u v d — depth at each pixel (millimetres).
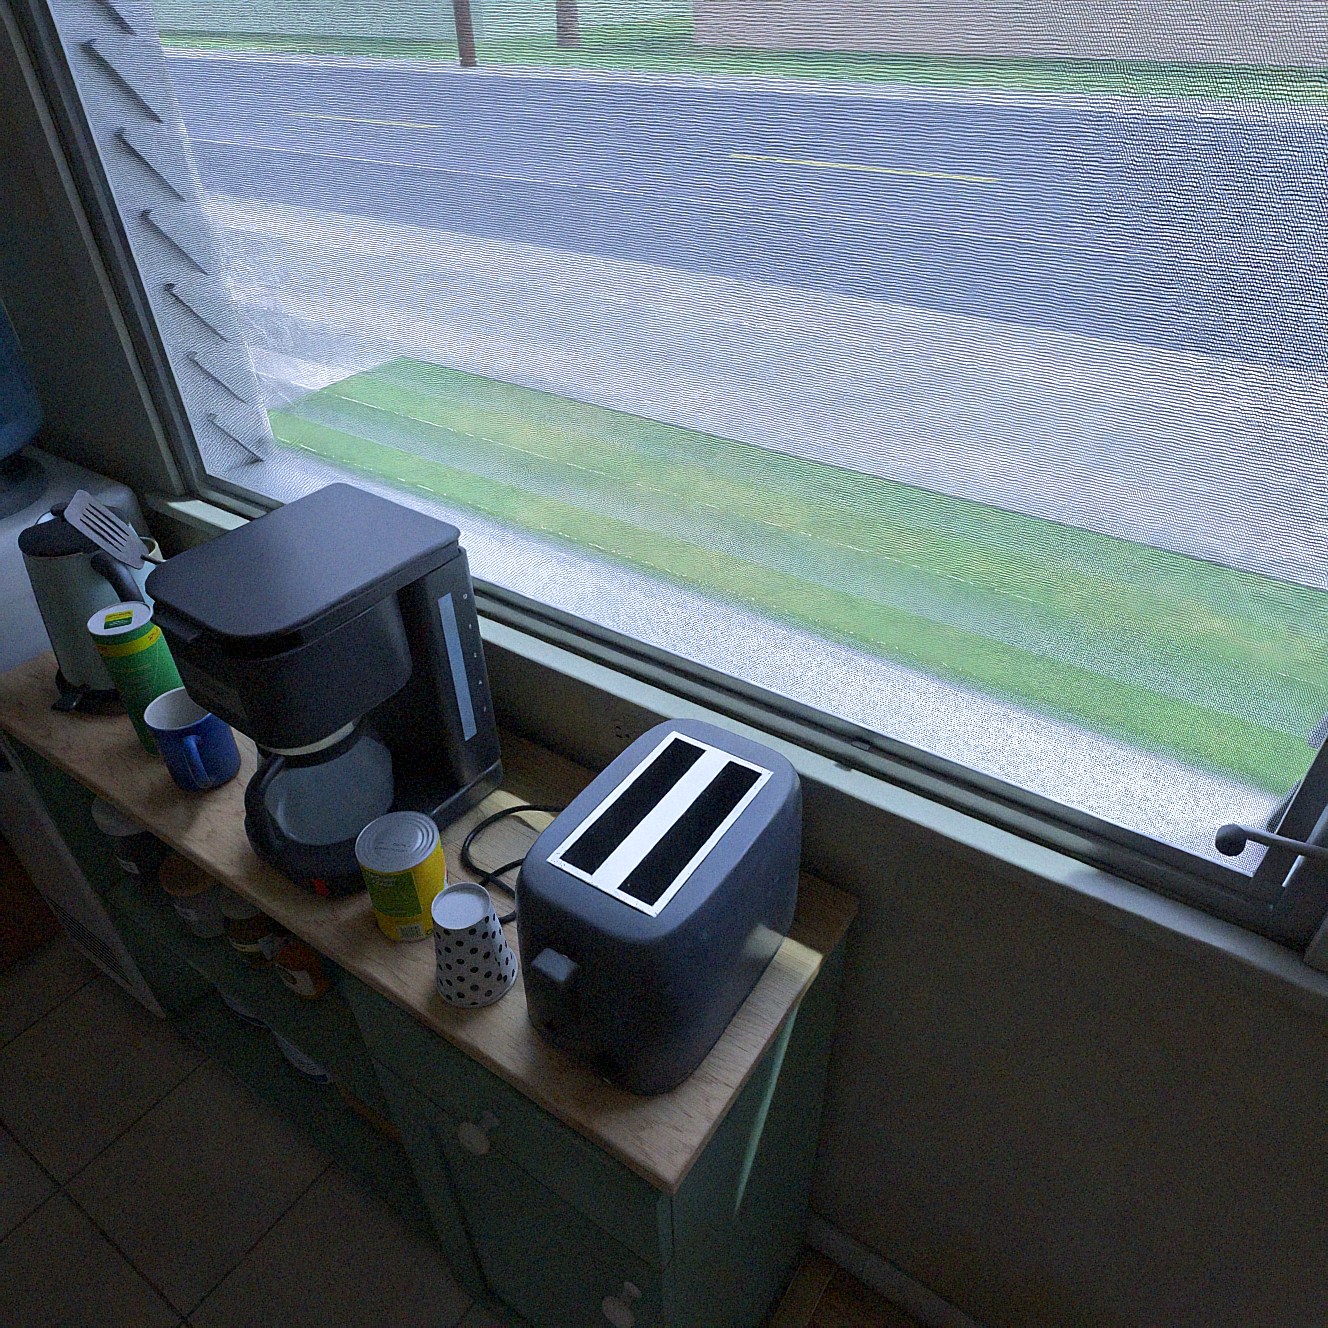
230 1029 1687
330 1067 1257
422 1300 1397
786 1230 1290
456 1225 1186
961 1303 1293
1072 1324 1164
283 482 1342
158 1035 1748
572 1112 788
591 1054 789
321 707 830
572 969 706
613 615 998
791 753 904
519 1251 1109
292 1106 1572
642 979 702
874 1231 1329
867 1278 1389
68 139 1094
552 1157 847
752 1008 860
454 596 916
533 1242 1055
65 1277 1432
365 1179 1477
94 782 1115
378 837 898
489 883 981
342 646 825
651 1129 775
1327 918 686
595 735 1099
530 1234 1045
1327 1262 870
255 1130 1603
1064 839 799
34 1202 1519
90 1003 1804
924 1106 1106
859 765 889
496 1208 1070
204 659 817
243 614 789
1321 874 656
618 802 810
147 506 1461
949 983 969
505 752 1139
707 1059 823
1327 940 688
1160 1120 898
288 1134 1597
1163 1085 873
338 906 963
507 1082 831
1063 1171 1021
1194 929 736
